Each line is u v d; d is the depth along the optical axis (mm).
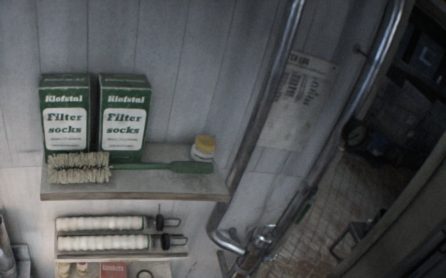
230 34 518
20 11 505
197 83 633
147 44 564
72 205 998
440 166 860
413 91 3007
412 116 2307
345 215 2521
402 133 2782
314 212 2535
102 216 1041
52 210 1017
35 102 694
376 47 383
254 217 1025
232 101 662
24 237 1132
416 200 1077
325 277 2145
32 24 531
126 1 485
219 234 959
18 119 733
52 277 1361
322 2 394
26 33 548
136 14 508
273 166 823
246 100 653
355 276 1658
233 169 748
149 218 1012
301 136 712
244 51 546
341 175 2868
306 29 462
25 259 1219
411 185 1100
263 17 467
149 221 1018
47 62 607
